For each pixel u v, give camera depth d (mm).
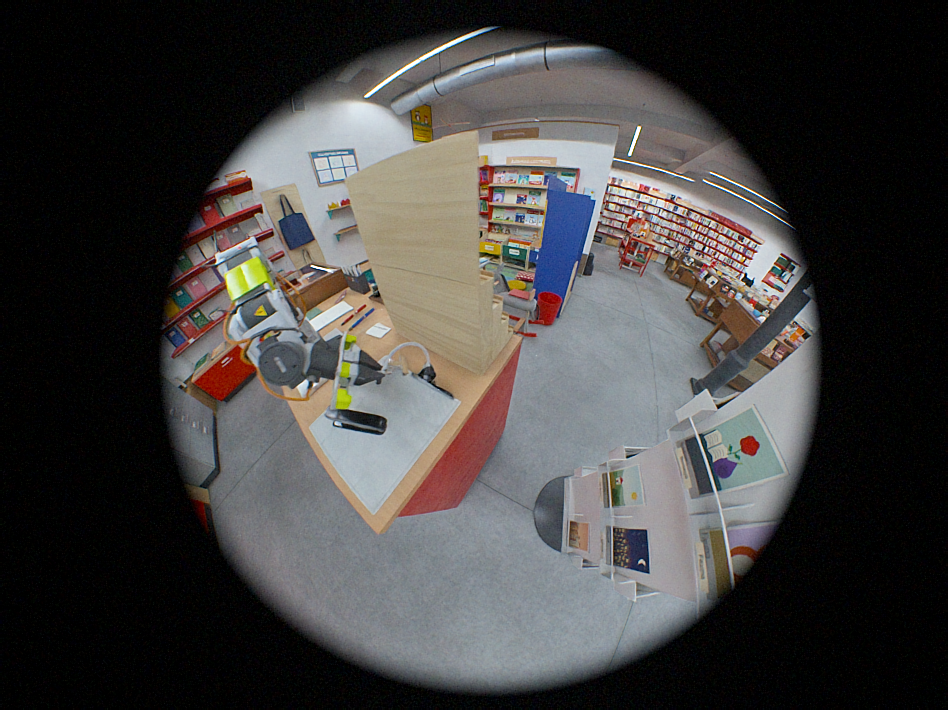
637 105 1385
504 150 2291
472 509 937
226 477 724
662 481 275
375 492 279
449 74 966
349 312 694
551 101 1965
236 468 803
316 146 1154
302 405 387
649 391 1502
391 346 547
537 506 936
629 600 509
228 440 932
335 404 235
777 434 95
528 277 2882
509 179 2588
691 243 4248
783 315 588
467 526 869
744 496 113
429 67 1093
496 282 1734
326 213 1764
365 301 753
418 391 439
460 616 530
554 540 795
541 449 1195
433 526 857
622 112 1652
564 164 2087
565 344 1921
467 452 549
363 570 629
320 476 953
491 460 1147
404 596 573
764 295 2909
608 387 1544
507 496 992
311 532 699
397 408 404
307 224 1577
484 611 554
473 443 570
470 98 2027
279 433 1103
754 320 1077
